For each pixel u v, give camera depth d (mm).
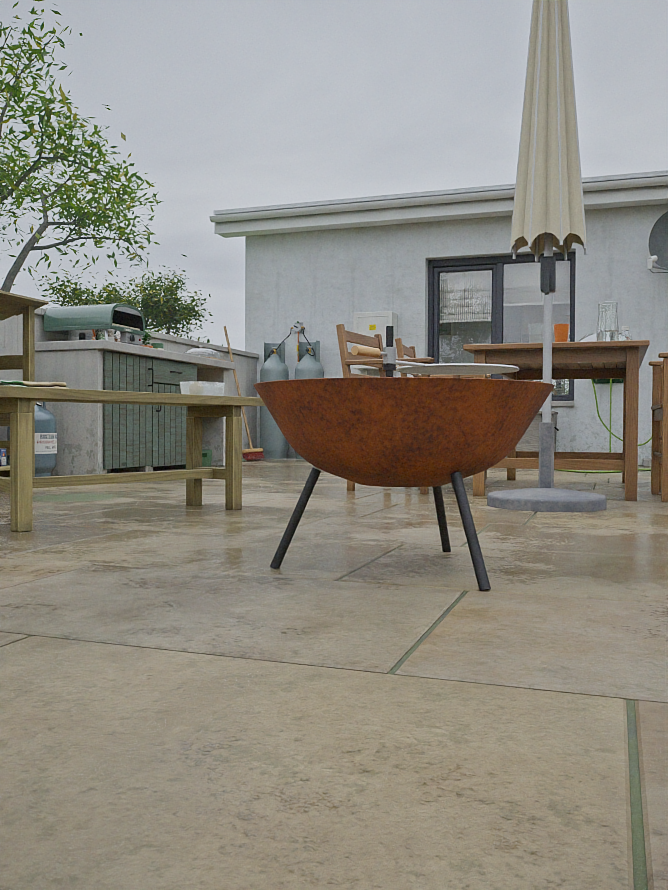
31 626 1334
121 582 1718
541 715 934
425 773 775
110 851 627
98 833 655
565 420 7915
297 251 8789
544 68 3359
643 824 683
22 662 1130
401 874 598
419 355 8374
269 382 1725
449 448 1660
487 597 1588
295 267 8800
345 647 1220
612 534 2552
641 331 7676
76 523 2757
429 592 1634
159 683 1042
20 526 2516
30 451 2539
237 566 1926
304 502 1897
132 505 3402
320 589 1658
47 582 1711
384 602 1537
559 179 3307
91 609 1462
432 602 1540
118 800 714
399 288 8430
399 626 1352
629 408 3734
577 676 1082
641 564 1985
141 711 939
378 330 8287
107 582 1717
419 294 8363
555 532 2594
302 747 836
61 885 580
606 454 5040
